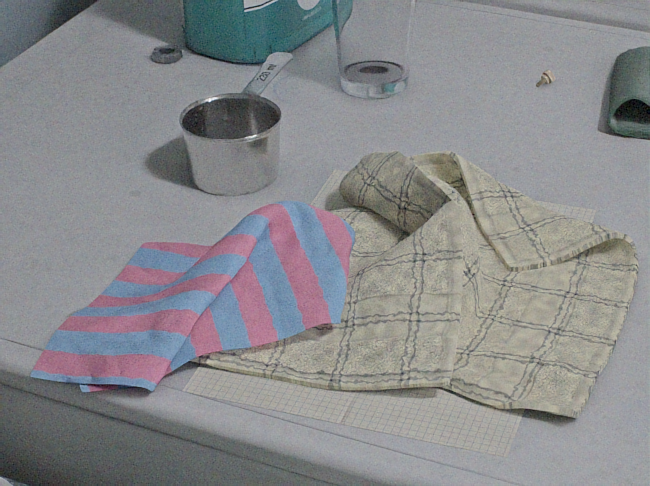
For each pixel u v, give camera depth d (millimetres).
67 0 1580
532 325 948
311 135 1188
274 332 922
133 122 1215
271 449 864
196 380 912
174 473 913
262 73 1173
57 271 1022
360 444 857
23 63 1322
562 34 1352
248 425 874
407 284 926
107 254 1040
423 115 1215
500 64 1297
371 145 1171
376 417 877
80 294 997
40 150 1177
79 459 949
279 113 1114
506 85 1261
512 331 943
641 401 885
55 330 961
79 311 972
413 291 923
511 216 1050
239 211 1087
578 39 1342
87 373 912
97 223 1077
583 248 1004
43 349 943
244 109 1146
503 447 851
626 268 999
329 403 890
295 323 923
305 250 975
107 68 1308
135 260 1024
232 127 1155
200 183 1110
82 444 939
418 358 895
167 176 1135
